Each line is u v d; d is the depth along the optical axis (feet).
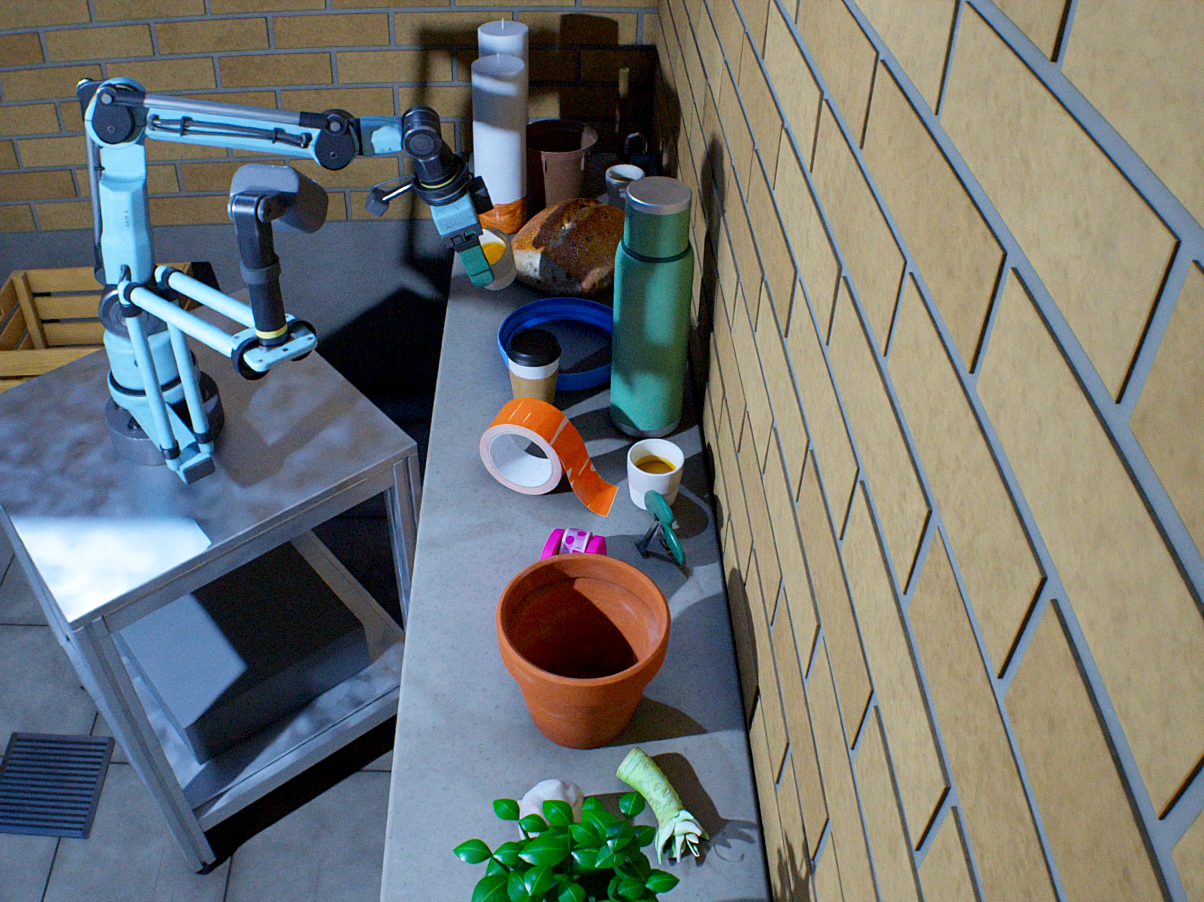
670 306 4.062
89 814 5.419
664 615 3.202
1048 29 1.274
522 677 3.087
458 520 4.111
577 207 5.233
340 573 6.193
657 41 6.440
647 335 4.134
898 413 1.978
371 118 3.991
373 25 6.342
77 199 6.963
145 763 4.525
